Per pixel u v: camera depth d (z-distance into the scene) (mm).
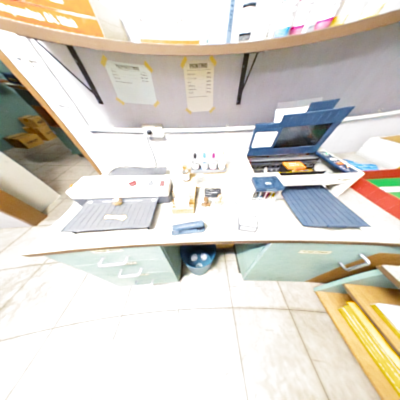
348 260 723
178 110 789
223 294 1065
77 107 786
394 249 660
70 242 564
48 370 899
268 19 558
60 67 689
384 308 731
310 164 798
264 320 976
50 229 610
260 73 699
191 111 792
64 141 2360
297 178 610
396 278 624
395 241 560
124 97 748
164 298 1056
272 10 540
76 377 870
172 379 835
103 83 715
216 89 729
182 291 1081
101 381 851
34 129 2896
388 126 926
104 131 867
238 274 1158
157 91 730
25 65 696
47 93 749
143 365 868
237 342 911
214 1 472
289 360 879
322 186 713
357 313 817
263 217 630
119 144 924
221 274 1158
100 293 1100
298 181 623
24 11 459
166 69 677
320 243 570
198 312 999
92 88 723
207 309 1008
